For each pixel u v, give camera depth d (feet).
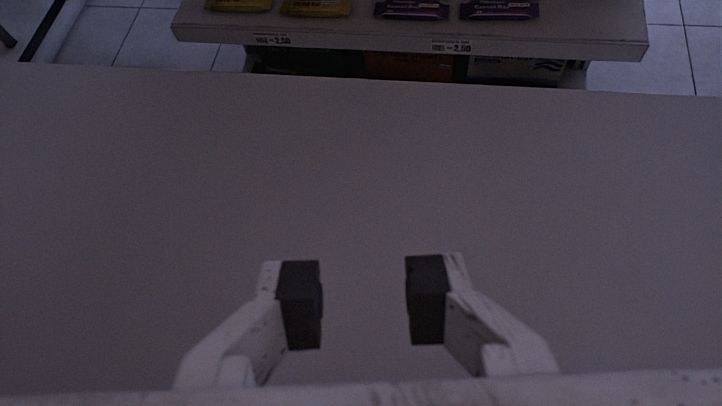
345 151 1.993
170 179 2.027
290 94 2.162
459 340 0.374
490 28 2.370
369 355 1.617
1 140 2.229
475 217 1.798
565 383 0.264
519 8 2.334
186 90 2.242
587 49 2.298
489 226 1.776
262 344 0.366
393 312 1.672
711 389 0.254
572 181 1.820
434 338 0.397
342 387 0.271
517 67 3.015
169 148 2.101
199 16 2.641
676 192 1.755
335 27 2.489
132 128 2.175
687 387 0.256
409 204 1.852
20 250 1.952
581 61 3.256
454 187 1.863
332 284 1.742
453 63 3.357
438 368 1.574
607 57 2.322
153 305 1.782
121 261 1.878
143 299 1.797
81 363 1.713
